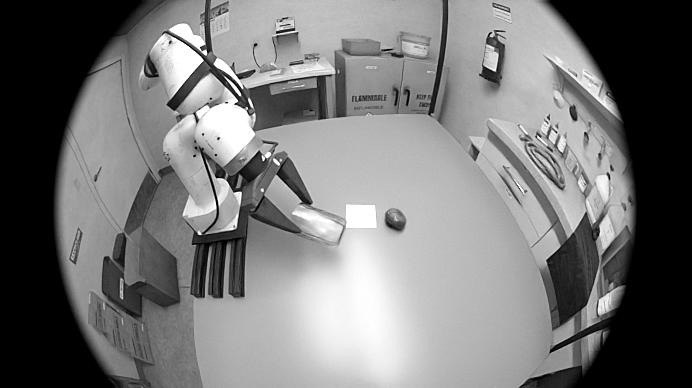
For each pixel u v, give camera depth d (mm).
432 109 891
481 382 243
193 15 559
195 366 714
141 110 1073
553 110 528
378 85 1327
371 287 423
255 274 438
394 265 453
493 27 609
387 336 355
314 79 1112
